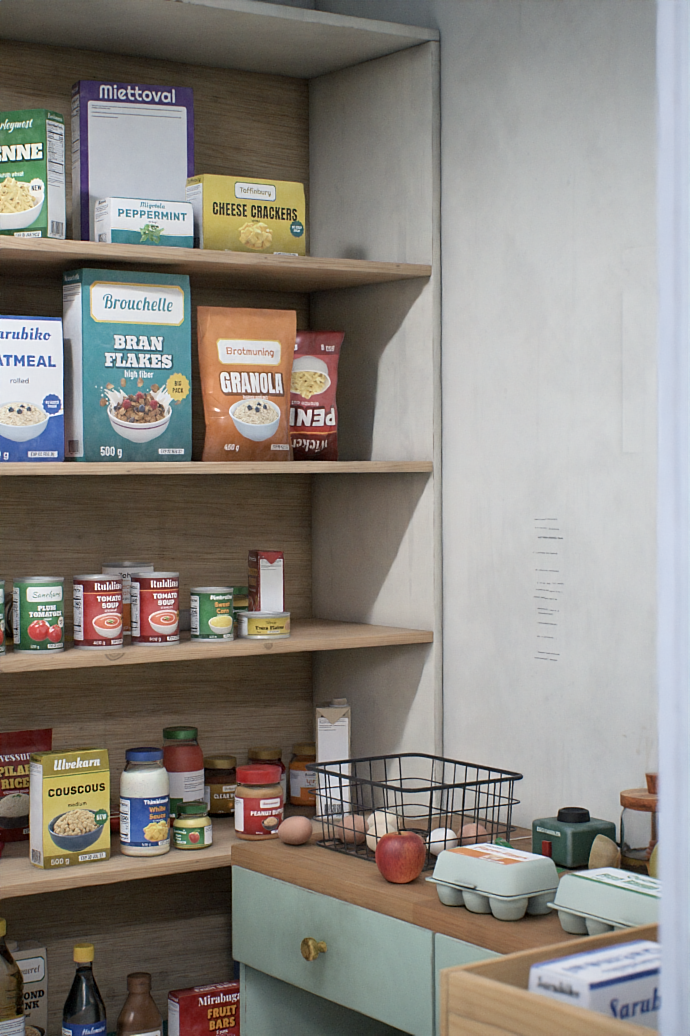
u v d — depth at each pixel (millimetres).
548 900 2403
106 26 3015
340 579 3377
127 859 2902
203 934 3340
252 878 2810
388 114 3228
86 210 3054
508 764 3026
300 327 3430
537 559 2957
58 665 2769
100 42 3128
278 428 3041
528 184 2957
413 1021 2481
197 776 3160
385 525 3259
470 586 3098
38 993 3053
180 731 3153
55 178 2782
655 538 2738
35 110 2765
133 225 2887
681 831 1070
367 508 3303
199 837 2966
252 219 3004
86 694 3204
